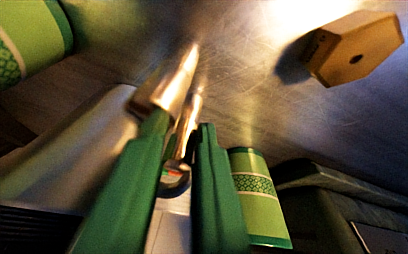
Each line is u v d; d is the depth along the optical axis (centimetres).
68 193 6.1
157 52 10.1
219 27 8.5
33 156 6.6
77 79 12.7
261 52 9.4
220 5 7.7
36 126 20.1
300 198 20.6
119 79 12.2
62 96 14.6
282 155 19.7
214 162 6.2
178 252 37.6
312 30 8.2
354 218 17.6
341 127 14.2
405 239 18.9
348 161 19.3
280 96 12.0
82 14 8.7
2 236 10.0
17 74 7.3
